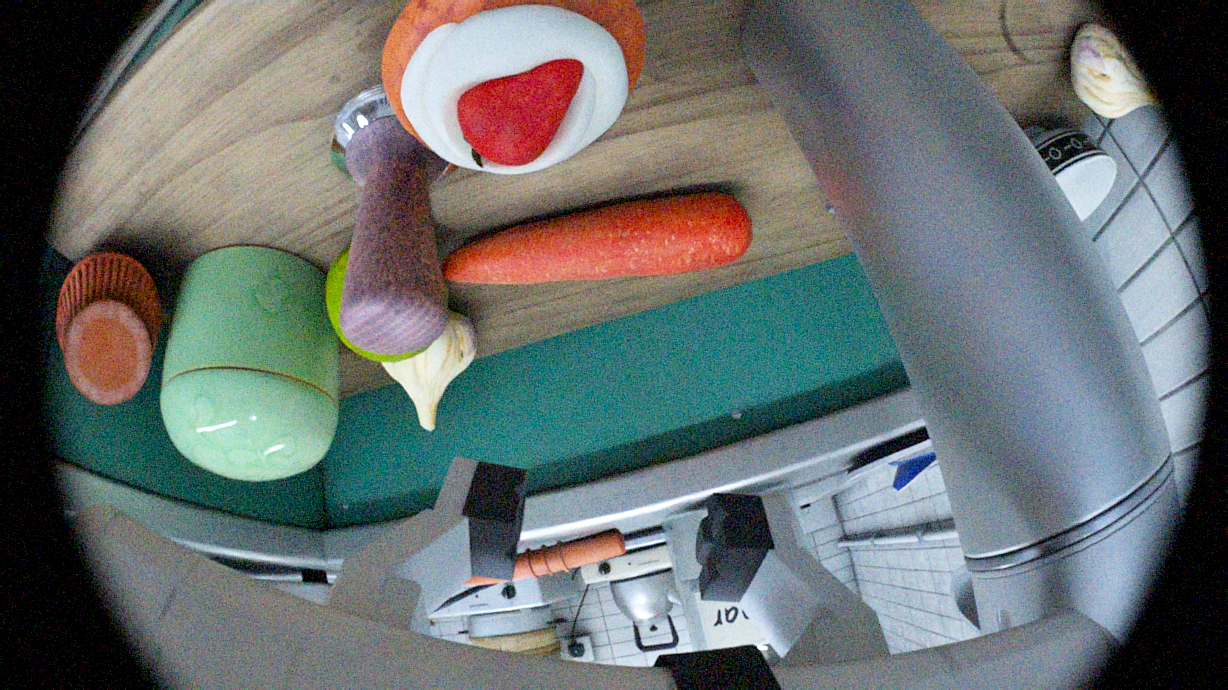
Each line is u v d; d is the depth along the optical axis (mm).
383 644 52
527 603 1237
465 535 87
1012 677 52
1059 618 62
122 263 169
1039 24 174
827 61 142
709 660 59
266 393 199
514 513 90
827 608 78
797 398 350
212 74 131
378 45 153
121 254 170
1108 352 83
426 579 80
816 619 74
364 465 388
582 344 393
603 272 261
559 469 361
